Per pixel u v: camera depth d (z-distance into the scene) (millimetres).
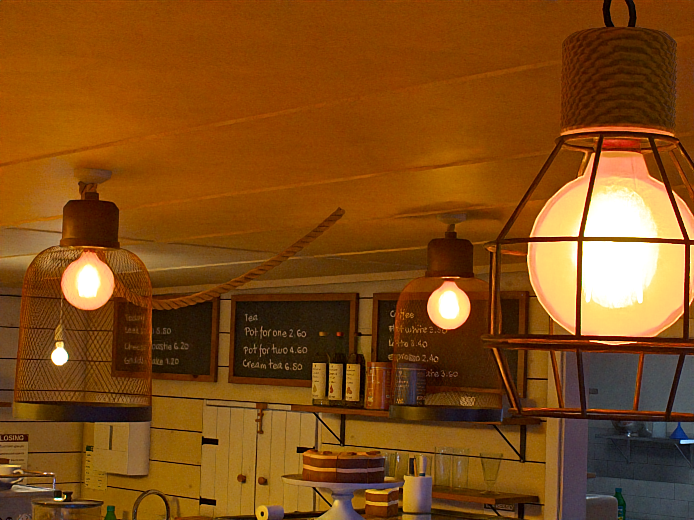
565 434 5582
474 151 3132
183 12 2012
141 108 2698
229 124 2809
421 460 4097
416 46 2194
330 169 3407
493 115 2727
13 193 3882
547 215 840
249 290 6896
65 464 7677
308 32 2117
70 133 2968
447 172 3431
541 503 5628
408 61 2294
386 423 6225
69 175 3547
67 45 2211
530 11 1986
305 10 1995
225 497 6898
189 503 7100
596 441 9718
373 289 6331
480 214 4218
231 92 2546
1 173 3526
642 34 832
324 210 4168
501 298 5805
